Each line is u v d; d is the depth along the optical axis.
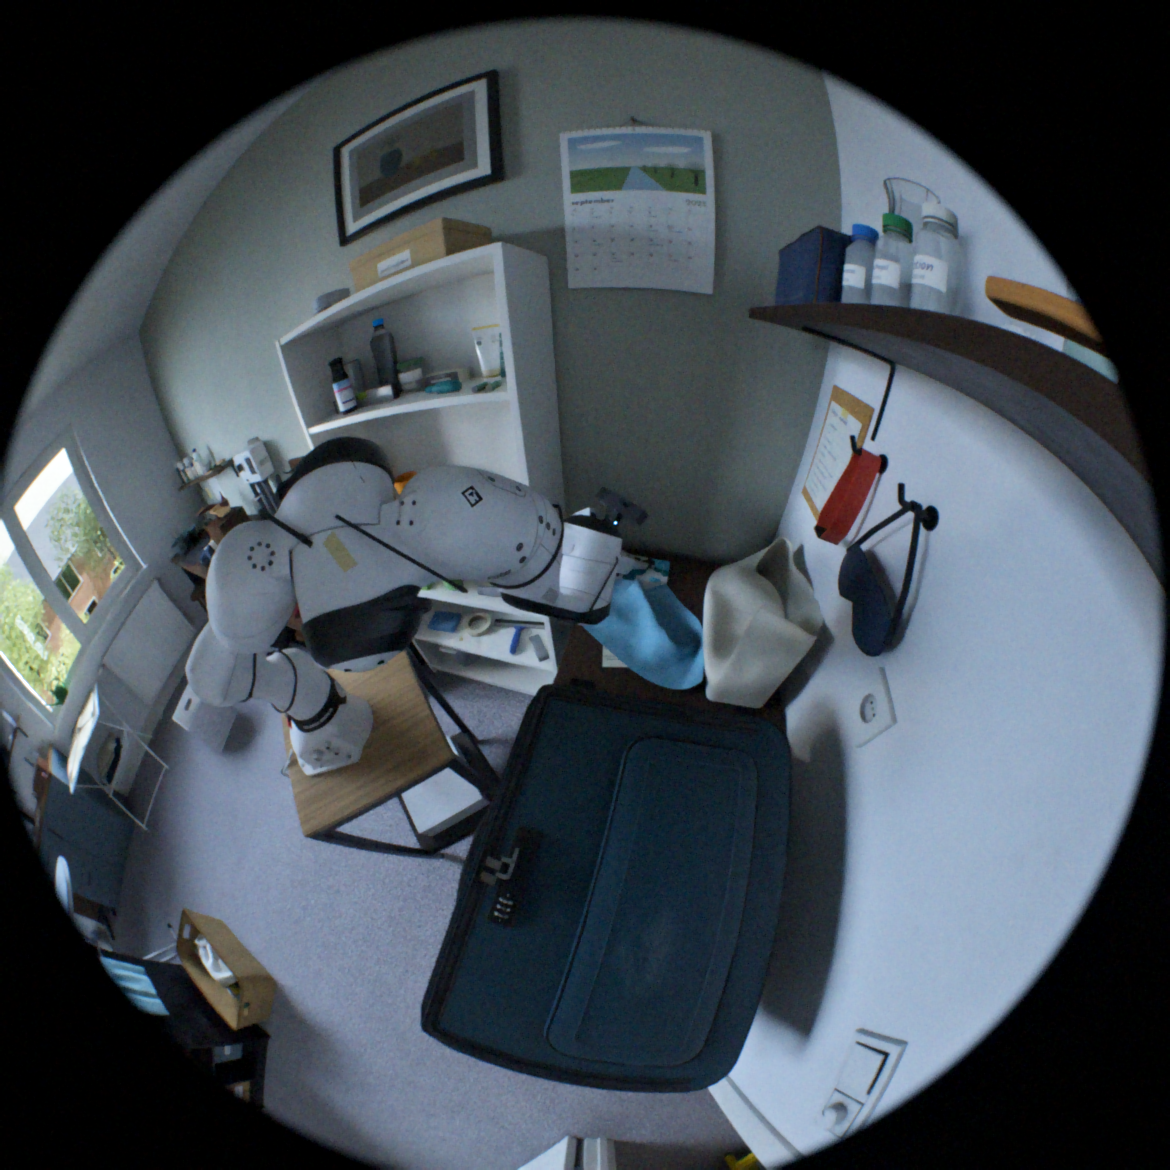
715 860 0.265
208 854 0.723
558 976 0.203
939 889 0.102
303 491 0.211
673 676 0.674
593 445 0.796
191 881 0.557
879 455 0.337
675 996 0.167
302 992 0.423
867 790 0.282
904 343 0.099
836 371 0.429
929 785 0.181
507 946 0.226
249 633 0.218
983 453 0.137
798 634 0.484
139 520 0.949
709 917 0.224
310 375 0.585
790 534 0.719
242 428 0.935
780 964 0.253
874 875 0.200
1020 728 0.088
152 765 0.924
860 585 0.345
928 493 0.241
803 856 0.359
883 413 0.311
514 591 0.380
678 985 0.176
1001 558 0.132
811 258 0.185
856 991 0.103
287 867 0.840
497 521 0.266
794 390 0.540
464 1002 0.172
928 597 0.246
